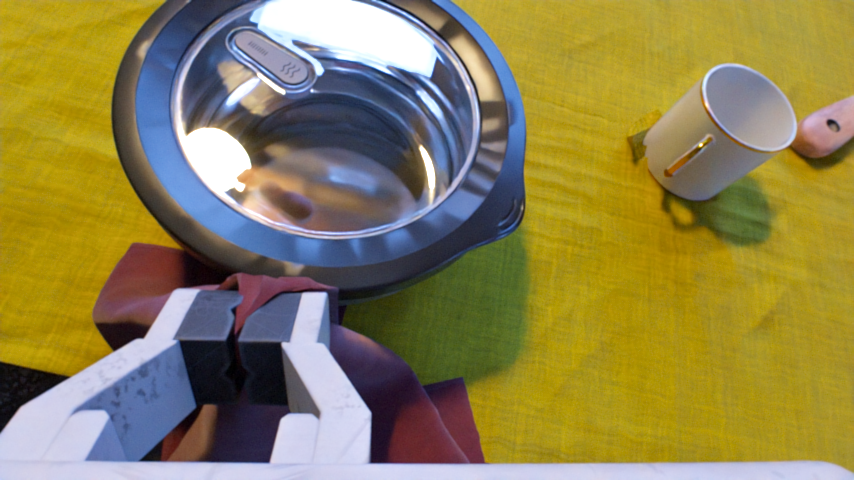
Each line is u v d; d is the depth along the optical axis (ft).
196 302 0.329
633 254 1.006
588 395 0.875
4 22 0.932
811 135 1.167
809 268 1.081
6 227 0.794
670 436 0.875
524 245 0.966
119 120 0.638
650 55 1.242
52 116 0.881
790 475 0.217
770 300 1.027
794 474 0.218
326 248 0.631
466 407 0.807
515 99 0.780
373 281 0.622
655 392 0.900
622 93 1.174
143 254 0.807
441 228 0.670
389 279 0.628
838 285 1.080
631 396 0.889
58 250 0.796
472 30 0.817
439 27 0.815
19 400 0.710
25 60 0.910
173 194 0.615
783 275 1.060
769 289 1.038
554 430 0.840
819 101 1.308
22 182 0.826
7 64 0.900
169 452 0.718
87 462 0.204
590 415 0.862
